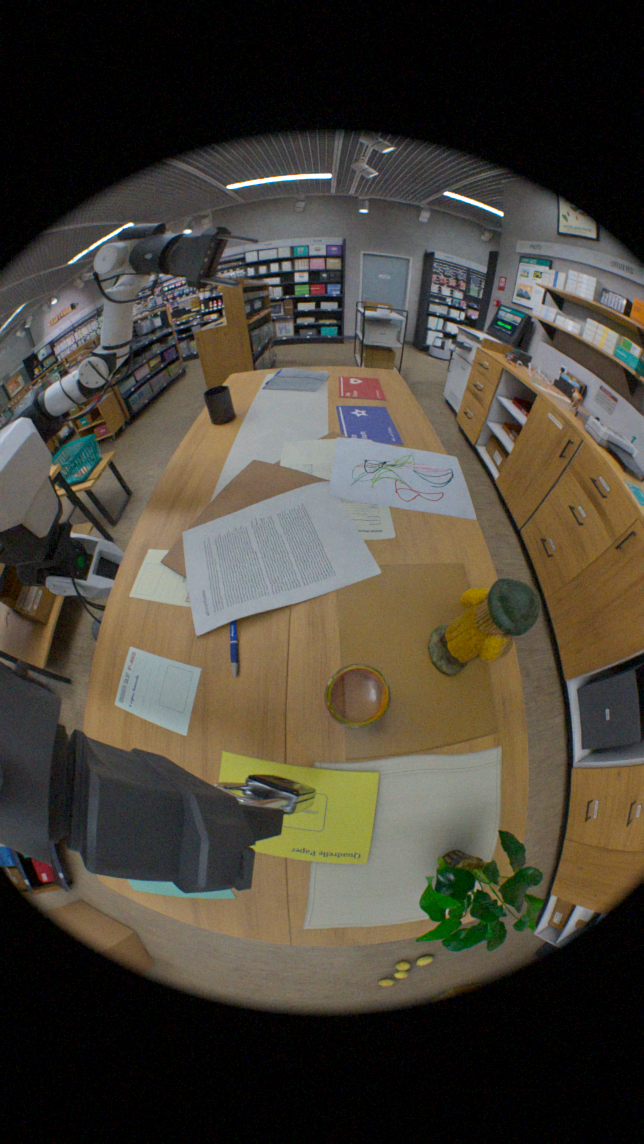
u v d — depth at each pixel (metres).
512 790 0.237
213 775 0.267
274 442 0.595
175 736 0.290
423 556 0.431
